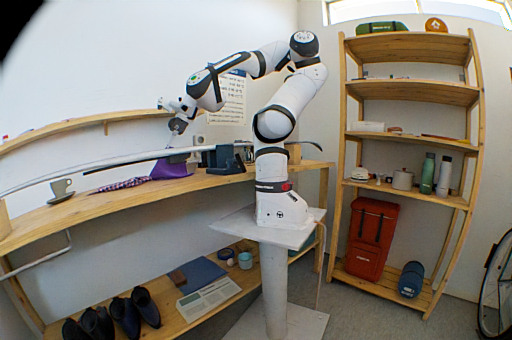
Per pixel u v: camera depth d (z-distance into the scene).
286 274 0.765
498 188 0.707
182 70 0.728
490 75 0.495
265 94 1.213
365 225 1.132
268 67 0.558
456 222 0.970
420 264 1.099
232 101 1.030
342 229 1.607
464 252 0.957
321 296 1.233
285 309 0.834
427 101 0.865
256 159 0.595
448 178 0.750
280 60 0.553
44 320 0.310
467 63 0.522
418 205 1.136
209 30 0.724
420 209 1.133
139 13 0.383
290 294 1.258
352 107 1.239
